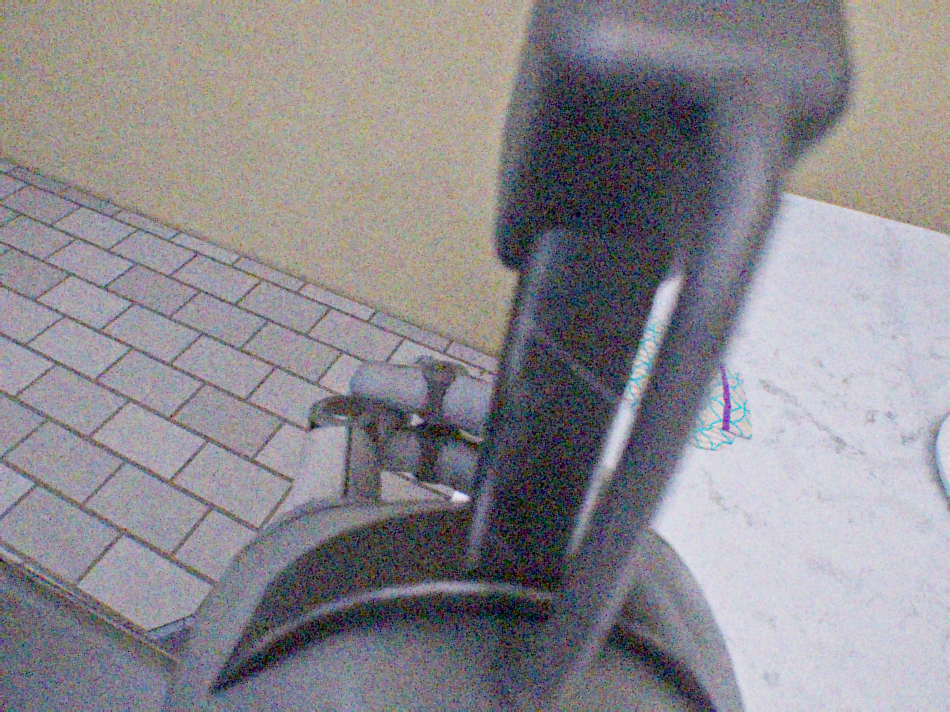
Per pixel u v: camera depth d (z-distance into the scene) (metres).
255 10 0.950
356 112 1.015
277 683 0.052
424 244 1.196
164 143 1.343
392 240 1.233
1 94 1.507
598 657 0.053
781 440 0.424
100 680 0.261
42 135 1.570
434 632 0.052
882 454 0.422
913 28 0.597
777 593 0.348
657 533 0.080
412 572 0.053
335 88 0.996
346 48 0.926
